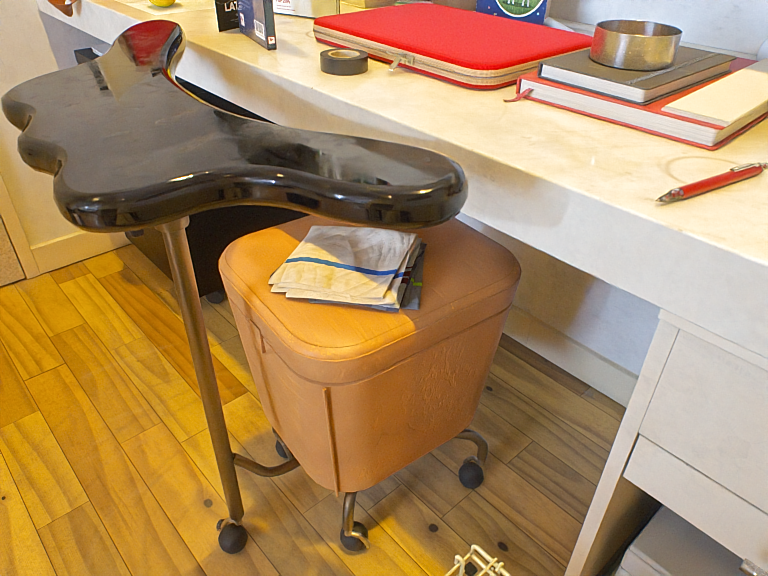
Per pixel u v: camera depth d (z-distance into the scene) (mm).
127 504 1065
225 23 924
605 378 1289
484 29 821
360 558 988
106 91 597
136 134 503
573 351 1328
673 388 533
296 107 729
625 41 605
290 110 741
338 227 872
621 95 591
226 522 986
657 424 562
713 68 657
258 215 1505
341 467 843
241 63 787
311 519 1047
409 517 1053
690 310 438
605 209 459
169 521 1039
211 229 1427
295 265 798
